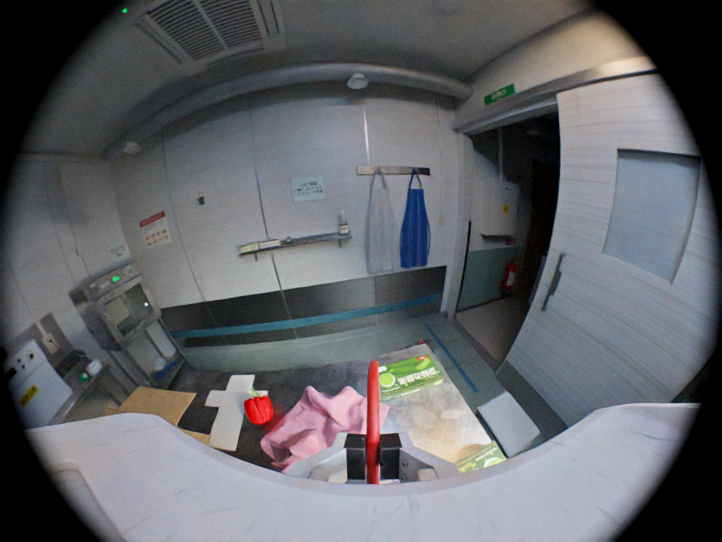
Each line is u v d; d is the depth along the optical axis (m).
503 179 1.444
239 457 0.291
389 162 1.253
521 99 0.496
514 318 1.786
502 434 0.503
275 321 1.666
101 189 0.579
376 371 0.094
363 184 1.300
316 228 1.382
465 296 2.002
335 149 1.148
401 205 1.420
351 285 1.649
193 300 1.400
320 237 1.413
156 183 0.885
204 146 0.904
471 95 0.837
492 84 0.638
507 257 1.898
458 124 1.070
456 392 0.452
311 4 0.258
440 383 0.495
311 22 0.373
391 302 1.813
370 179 1.290
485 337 1.626
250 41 0.382
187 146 0.856
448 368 1.384
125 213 0.861
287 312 1.648
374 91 0.973
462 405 0.407
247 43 0.389
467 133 1.119
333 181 1.252
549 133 0.983
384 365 0.599
